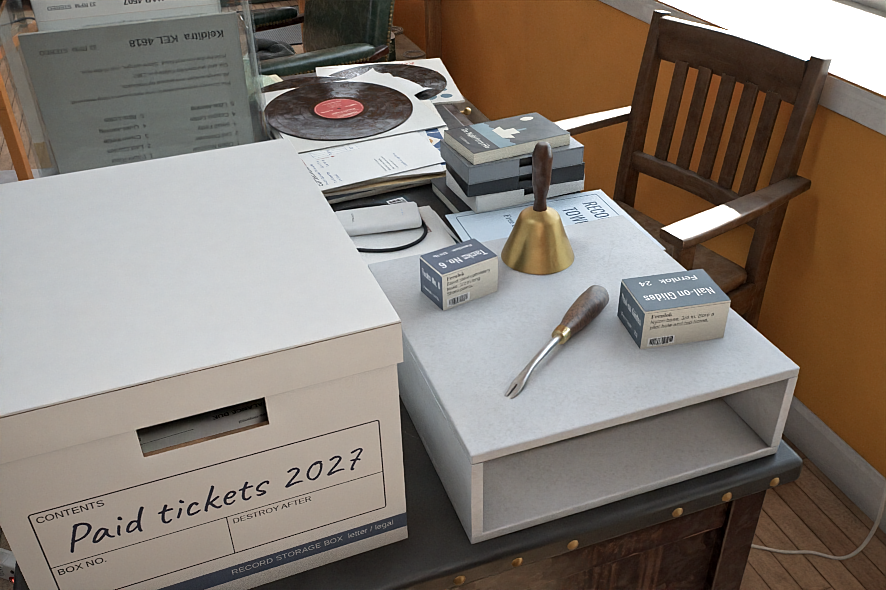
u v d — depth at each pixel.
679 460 0.884
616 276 0.994
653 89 2.004
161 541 0.703
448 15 3.719
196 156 0.958
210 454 0.675
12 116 2.386
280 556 0.765
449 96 1.862
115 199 0.867
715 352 0.865
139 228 0.812
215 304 0.696
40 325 0.675
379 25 2.603
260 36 5.001
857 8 2.068
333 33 2.754
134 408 0.621
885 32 1.890
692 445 0.903
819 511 1.817
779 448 0.913
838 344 1.794
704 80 1.878
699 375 0.834
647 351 0.869
